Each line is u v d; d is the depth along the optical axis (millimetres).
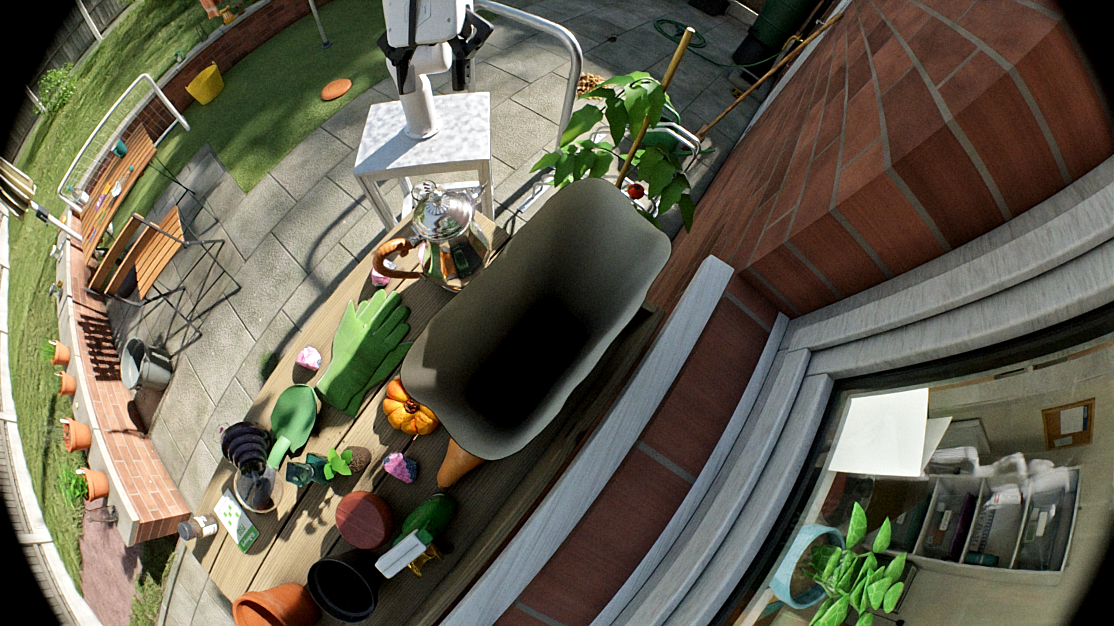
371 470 498
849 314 278
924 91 149
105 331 908
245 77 1663
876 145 215
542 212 282
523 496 424
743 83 2258
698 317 418
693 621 206
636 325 596
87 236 491
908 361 195
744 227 532
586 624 282
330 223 1466
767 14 1852
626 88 382
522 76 1922
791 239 319
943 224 171
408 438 524
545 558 315
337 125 1628
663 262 292
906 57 192
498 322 446
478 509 512
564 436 481
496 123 1772
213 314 1227
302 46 1820
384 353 546
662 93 394
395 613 427
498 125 1770
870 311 248
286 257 1381
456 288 593
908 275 227
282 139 1551
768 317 414
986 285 120
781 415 297
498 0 2232
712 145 2003
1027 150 65
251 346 1240
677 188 528
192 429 1048
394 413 499
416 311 583
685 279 732
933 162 146
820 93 530
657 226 909
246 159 1478
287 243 1400
